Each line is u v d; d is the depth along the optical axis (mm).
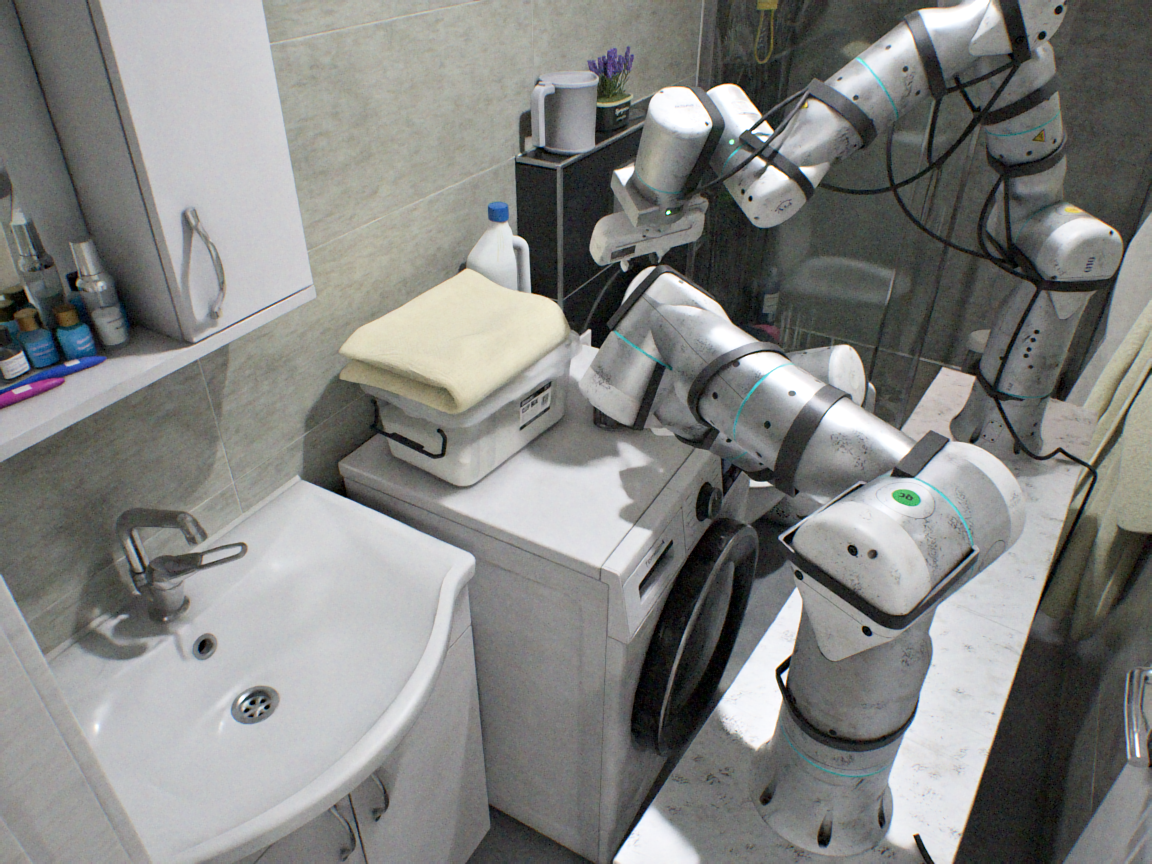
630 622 1330
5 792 466
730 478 1625
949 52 1106
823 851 885
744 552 1718
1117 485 1723
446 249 1647
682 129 1172
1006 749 2002
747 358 877
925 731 1017
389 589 1313
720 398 880
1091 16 2666
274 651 1288
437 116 1509
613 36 1970
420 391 1327
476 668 1610
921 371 3427
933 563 682
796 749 856
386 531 1359
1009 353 1377
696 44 2389
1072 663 2123
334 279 1403
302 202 1294
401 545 1339
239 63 954
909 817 925
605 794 1595
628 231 1363
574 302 1946
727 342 897
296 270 1121
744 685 1073
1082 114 2808
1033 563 1261
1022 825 1843
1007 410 1446
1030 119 1226
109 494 1144
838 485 806
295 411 1412
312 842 1166
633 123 1987
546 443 1547
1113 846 958
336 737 1151
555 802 1714
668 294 970
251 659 1269
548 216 1790
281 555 1318
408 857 1446
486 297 1528
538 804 1755
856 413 812
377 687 1212
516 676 1553
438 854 1553
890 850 894
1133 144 2777
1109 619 1885
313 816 984
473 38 1533
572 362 1794
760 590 2437
